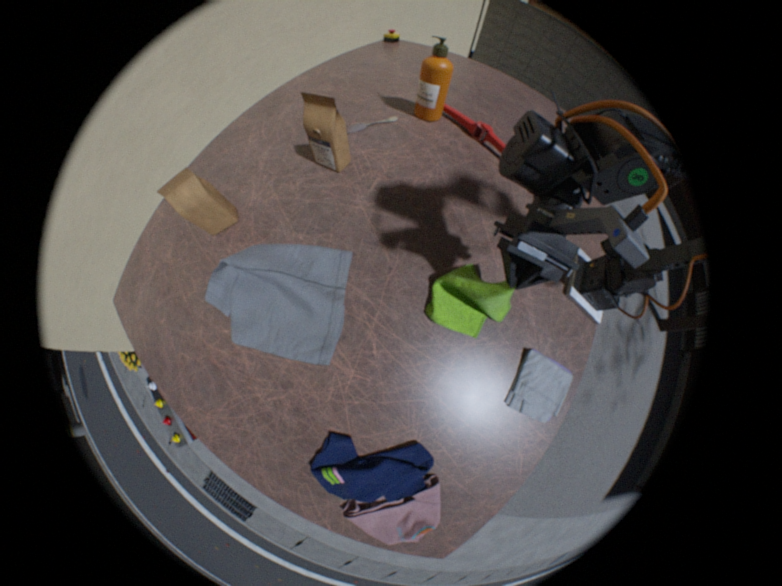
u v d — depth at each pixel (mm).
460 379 317
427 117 419
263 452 291
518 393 299
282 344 328
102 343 382
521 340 328
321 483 269
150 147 318
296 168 402
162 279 357
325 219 375
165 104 260
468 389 314
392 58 536
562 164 115
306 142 419
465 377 318
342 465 282
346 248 363
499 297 250
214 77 330
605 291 260
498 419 301
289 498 270
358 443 298
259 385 317
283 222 375
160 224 389
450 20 767
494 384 314
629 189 78
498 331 332
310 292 318
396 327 336
